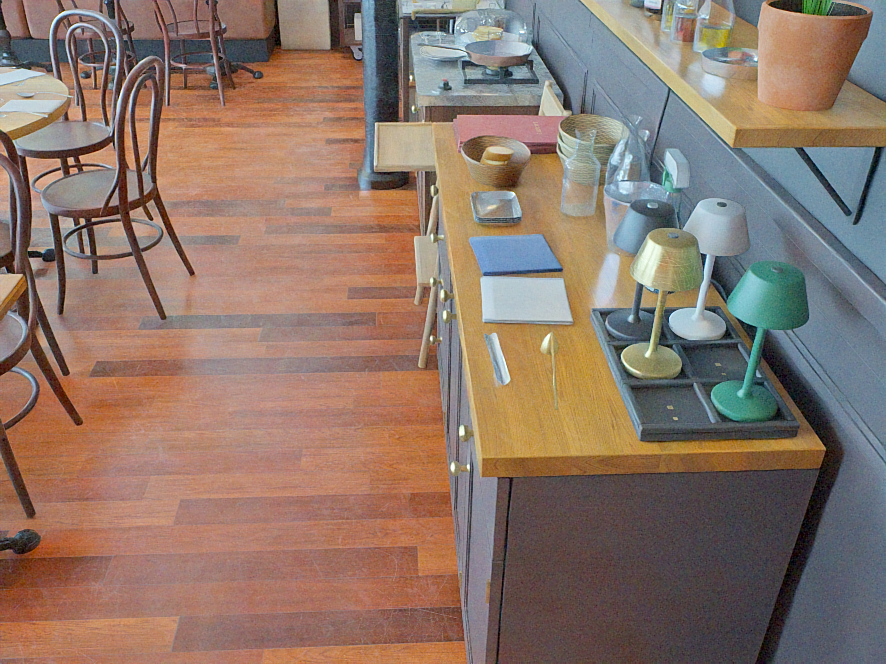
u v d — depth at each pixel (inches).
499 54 128.40
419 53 137.68
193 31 213.01
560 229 72.65
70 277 138.41
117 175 114.93
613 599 53.73
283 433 104.56
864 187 45.30
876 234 44.85
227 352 119.95
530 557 51.26
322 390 112.41
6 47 233.45
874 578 45.64
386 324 127.08
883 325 42.61
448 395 92.06
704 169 68.04
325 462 100.02
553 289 62.58
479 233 71.74
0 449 87.99
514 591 52.81
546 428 49.12
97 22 220.39
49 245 148.37
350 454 101.32
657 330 51.86
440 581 84.79
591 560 51.70
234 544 88.68
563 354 55.86
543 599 53.36
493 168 78.24
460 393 76.40
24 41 250.61
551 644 55.76
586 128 84.99
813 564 52.32
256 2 246.07
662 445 47.94
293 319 127.96
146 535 89.61
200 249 147.82
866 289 44.08
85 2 243.38
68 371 114.36
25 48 251.67
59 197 121.58
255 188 171.91
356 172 180.26
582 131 84.98
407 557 87.46
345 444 102.90
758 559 52.49
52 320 126.77
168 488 95.84
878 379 44.91
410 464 99.91
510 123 92.76
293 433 104.58
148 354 119.25
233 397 110.81
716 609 54.81
